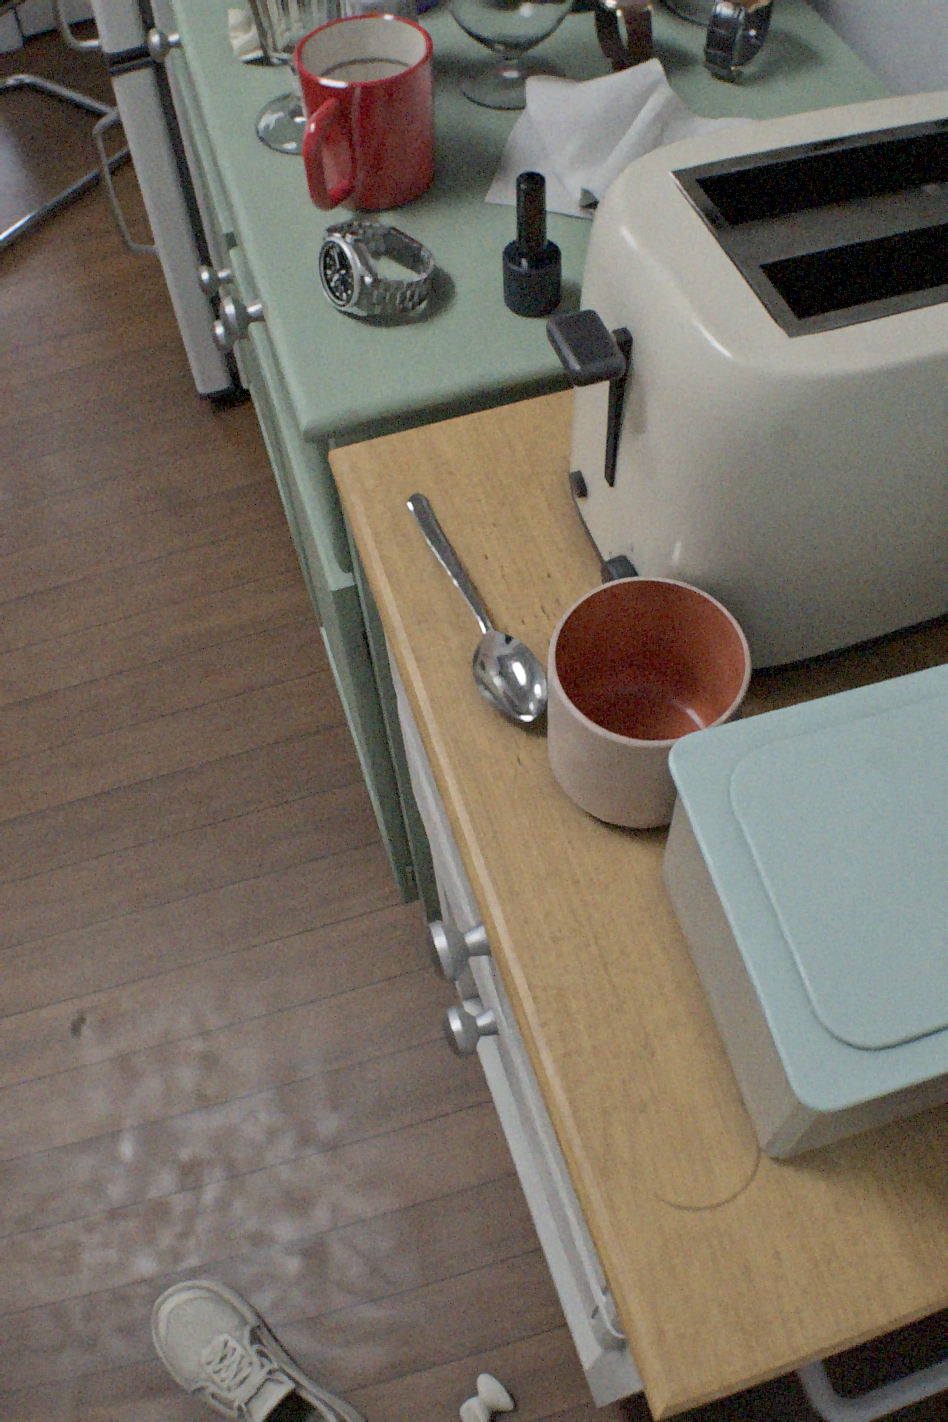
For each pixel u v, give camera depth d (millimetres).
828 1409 517
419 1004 1437
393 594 638
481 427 692
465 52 881
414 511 661
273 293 753
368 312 723
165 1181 1340
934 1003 416
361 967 1461
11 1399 1217
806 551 521
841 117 527
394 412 707
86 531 1794
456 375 712
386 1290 1278
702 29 892
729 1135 501
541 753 591
